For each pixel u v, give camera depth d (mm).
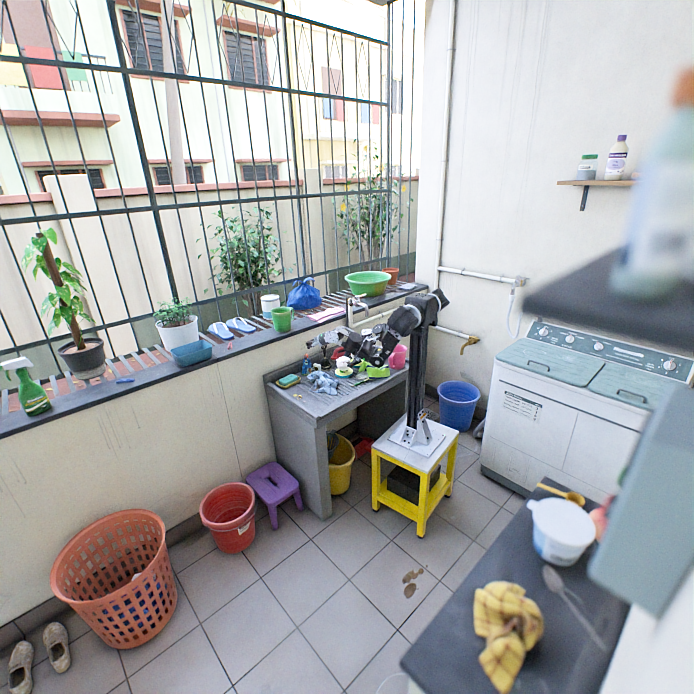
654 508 406
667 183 255
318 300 2347
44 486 1397
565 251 2000
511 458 2040
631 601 459
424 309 1529
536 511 925
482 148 2155
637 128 1612
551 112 1840
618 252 467
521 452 1979
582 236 1916
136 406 1558
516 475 2050
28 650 1406
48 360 3419
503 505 2050
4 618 1422
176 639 1477
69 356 1499
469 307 2564
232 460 1996
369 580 1689
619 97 1623
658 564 420
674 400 452
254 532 1907
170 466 1750
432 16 2116
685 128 244
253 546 1868
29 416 1335
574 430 1722
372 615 1549
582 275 367
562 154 1864
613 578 468
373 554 1809
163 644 1460
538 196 2013
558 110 1814
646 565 431
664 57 1471
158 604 1454
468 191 2304
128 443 1579
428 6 2114
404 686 1317
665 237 266
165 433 1684
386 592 1636
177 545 1880
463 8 1979
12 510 1343
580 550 854
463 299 2580
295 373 2086
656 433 396
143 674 1364
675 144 246
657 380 1650
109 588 1604
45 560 1474
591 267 397
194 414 1759
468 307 2570
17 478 1327
